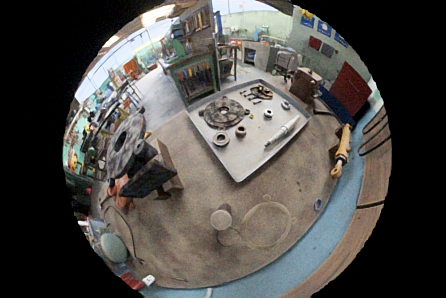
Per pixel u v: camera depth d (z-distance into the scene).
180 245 0.190
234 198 0.246
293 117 0.340
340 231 0.076
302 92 0.340
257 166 0.261
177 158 0.295
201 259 0.173
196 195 0.252
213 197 0.249
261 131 0.316
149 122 1.545
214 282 0.126
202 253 0.183
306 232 0.198
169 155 0.291
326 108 0.387
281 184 0.252
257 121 0.332
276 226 0.207
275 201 0.235
